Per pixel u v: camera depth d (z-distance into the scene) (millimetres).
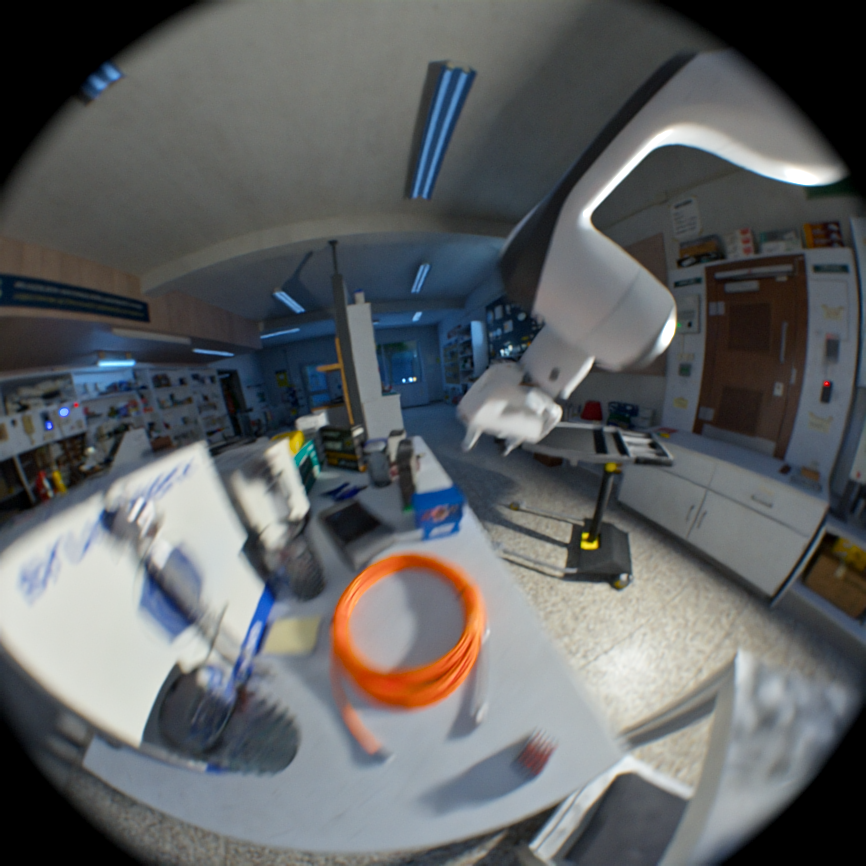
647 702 396
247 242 1495
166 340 1828
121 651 66
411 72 412
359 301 2146
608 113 479
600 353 174
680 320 969
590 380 2090
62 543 52
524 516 1566
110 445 1618
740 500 616
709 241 633
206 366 3925
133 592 98
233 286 2305
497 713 161
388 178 1253
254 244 1523
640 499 1223
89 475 1196
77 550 62
